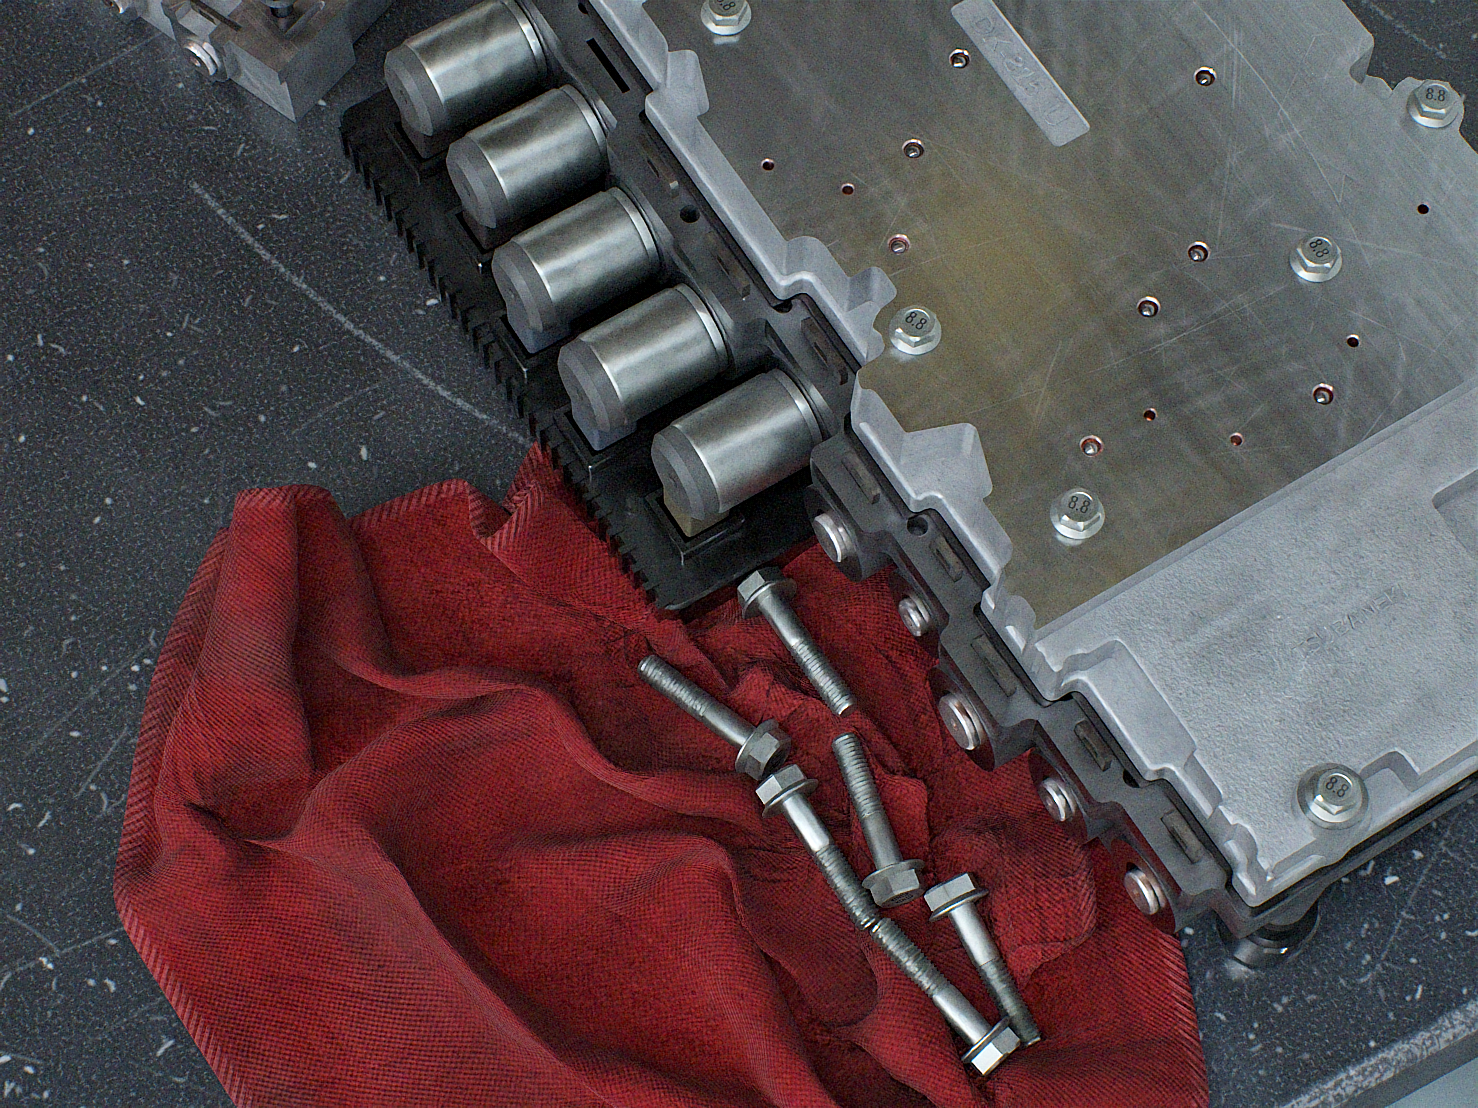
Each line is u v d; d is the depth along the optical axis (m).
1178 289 0.797
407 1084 0.803
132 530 0.870
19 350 0.894
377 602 0.860
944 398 0.783
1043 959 0.809
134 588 0.862
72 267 0.905
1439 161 0.815
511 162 0.856
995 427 0.779
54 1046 0.807
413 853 0.817
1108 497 0.771
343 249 0.909
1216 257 0.801
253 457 0.880
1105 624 0.764
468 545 0.867
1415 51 0.942
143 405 0.886
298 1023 0.808
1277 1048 0.810
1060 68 0.825
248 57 0.904
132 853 0.825
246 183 0.918
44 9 0.943
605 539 0.867
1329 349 0.790
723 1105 0.785
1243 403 0.783
